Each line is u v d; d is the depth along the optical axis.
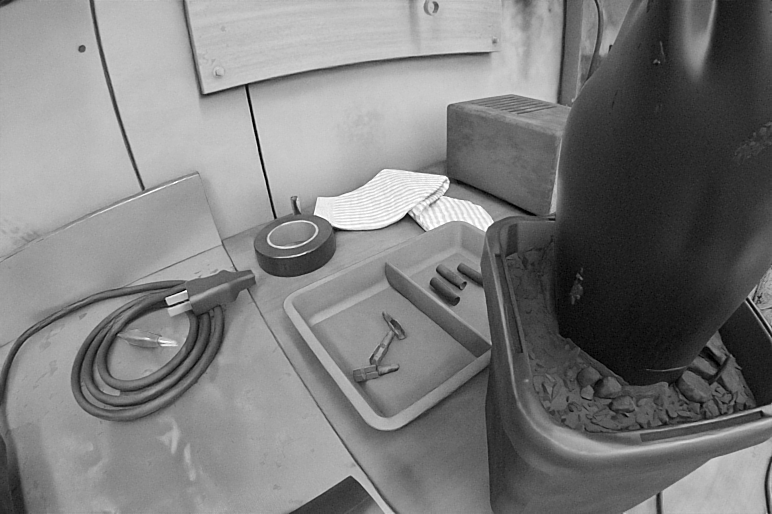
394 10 0.291
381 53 0.308
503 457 0.103
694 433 0.057
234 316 0.233
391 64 0.338
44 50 0.161
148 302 0.231
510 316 0.094
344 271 0.228
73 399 0.174
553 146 0.255
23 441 0.143
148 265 0.276
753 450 0.110
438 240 0.262
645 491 0.088
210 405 0.176
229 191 0.304
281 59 0.261
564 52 0.470
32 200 0.203
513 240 0.125
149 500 0.130
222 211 0.309
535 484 0.084
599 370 0.085
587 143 0.068
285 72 0.269
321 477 0.143
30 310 0.221
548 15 0.425
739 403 0.067
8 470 0.124
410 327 0.212
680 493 0.110
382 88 0.346
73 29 0.168
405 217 0.323
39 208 0.209
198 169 0.278
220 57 0.234
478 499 0.130
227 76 0.244
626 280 0.067
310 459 0.151
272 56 0.256
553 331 0.099
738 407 0.066
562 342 0.097
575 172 0.074
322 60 0.281
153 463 0.146
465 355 0.192
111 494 0.129
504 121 0.284
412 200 0.311
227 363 0.199
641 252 0.062
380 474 0.143
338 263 0.273
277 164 0.323
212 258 0.293
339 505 0.093
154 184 0.261
